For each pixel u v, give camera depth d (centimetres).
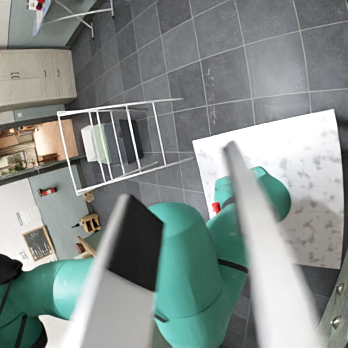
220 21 120.4
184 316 18.9
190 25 138.6
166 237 18.5
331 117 30.6
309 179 37.0
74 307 22.0
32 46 268.5
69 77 322.1
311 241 39.2
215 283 20.6
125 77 218.4
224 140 50.5
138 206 7.6
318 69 88.4
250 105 127.5
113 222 6.6
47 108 347.6
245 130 45.4
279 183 41.6
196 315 19.0
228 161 5.2
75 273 24.6
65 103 370.7
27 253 330.6
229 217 31.2
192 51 146.1
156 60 176.7
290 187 40.7
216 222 31.7
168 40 159.1
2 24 180.8
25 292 23.5
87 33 258.1
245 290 174.0
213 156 54.5
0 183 292.4
